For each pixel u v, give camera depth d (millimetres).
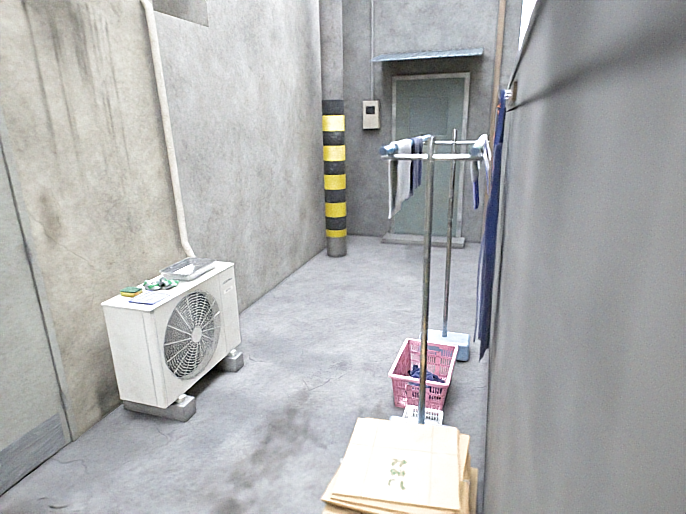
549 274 416
